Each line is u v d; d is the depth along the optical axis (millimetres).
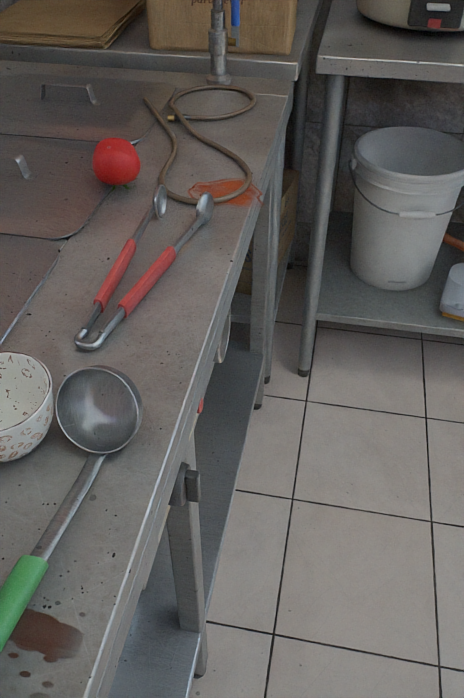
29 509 471
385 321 1635
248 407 1440
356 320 1650
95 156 799
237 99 1085
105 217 788
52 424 533
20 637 399
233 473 1302
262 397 1699
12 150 907
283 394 1766
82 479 483
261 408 1726
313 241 1507
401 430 1668
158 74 1179
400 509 1486
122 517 465
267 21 1164
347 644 1252
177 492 586
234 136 971
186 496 613
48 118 995
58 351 602
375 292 1727
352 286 1747
